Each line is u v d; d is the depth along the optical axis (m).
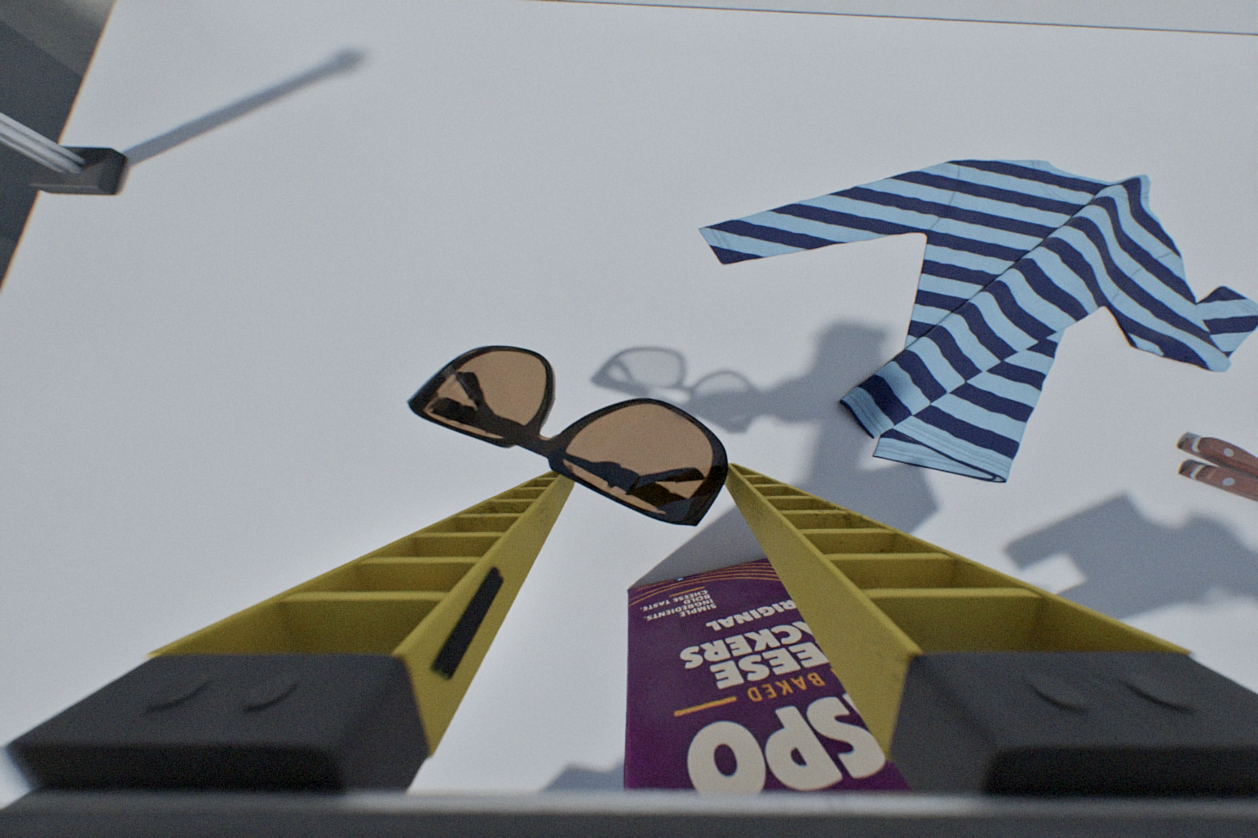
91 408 0.300
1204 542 0.311
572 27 0.400
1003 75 0.409
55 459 0.291
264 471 0.295
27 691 0.259
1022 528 0.308
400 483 0.297
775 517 0.097
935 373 0.324
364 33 0.388
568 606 0.283
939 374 0.324
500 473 0.301
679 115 0.382
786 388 0.325
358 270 0.333
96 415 0.299
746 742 0.116
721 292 0.342
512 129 0.370
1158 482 0.320
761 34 0.408
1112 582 0.301
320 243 0.337
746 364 0.328
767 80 0.395
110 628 0.269
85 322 0.314
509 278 0.337
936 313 0.343
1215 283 0.364
